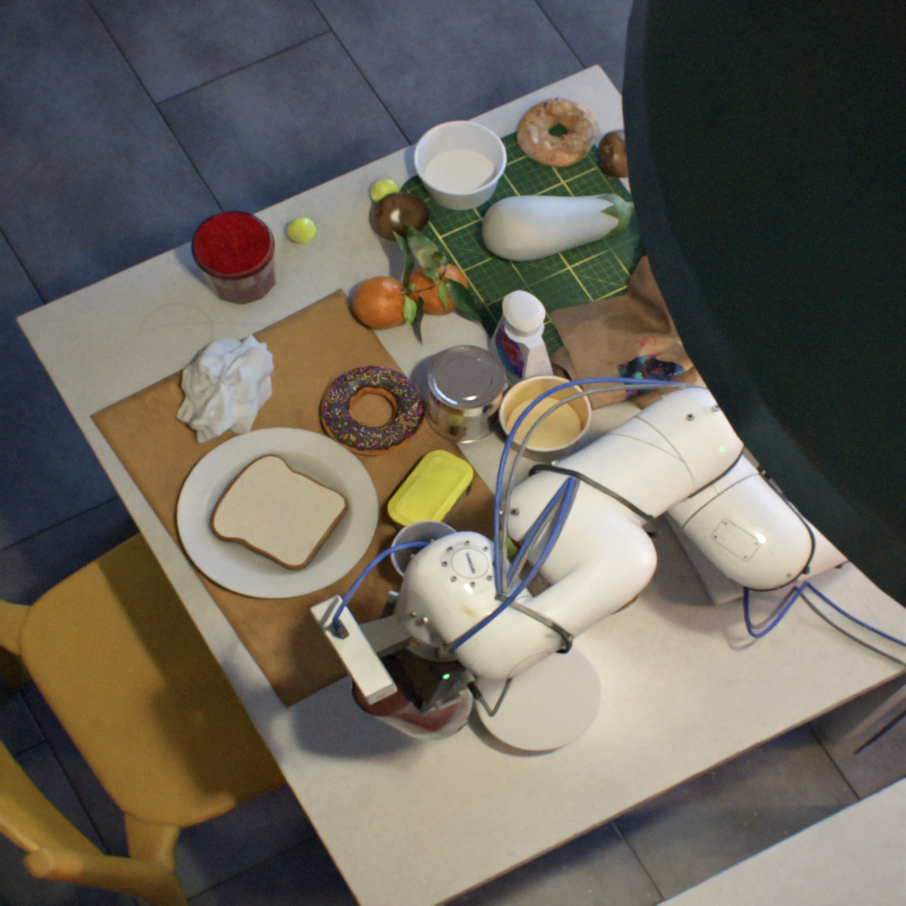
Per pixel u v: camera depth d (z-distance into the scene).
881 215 0.428
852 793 2.674
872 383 0.438
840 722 2.585
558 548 1.472
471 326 2.101
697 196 0.468
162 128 3.028
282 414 2.066
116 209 2.980
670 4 0.488
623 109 0.508
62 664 2.281
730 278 0.461
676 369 2.055
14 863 2.642
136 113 3.037
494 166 2.154
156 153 3.013
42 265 2.948
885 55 0.426
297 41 3.081
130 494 2.036
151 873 2.126
